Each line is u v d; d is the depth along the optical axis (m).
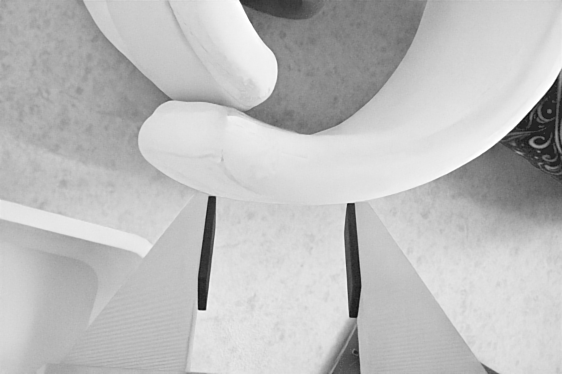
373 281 0.215
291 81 0.367
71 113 0.328
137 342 0.195
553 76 0.317
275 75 0.304
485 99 0.311
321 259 0.383
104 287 0.338
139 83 0.339
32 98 0.321
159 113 0.308
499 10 0.330
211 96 0.308
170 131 0.300
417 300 0.210
